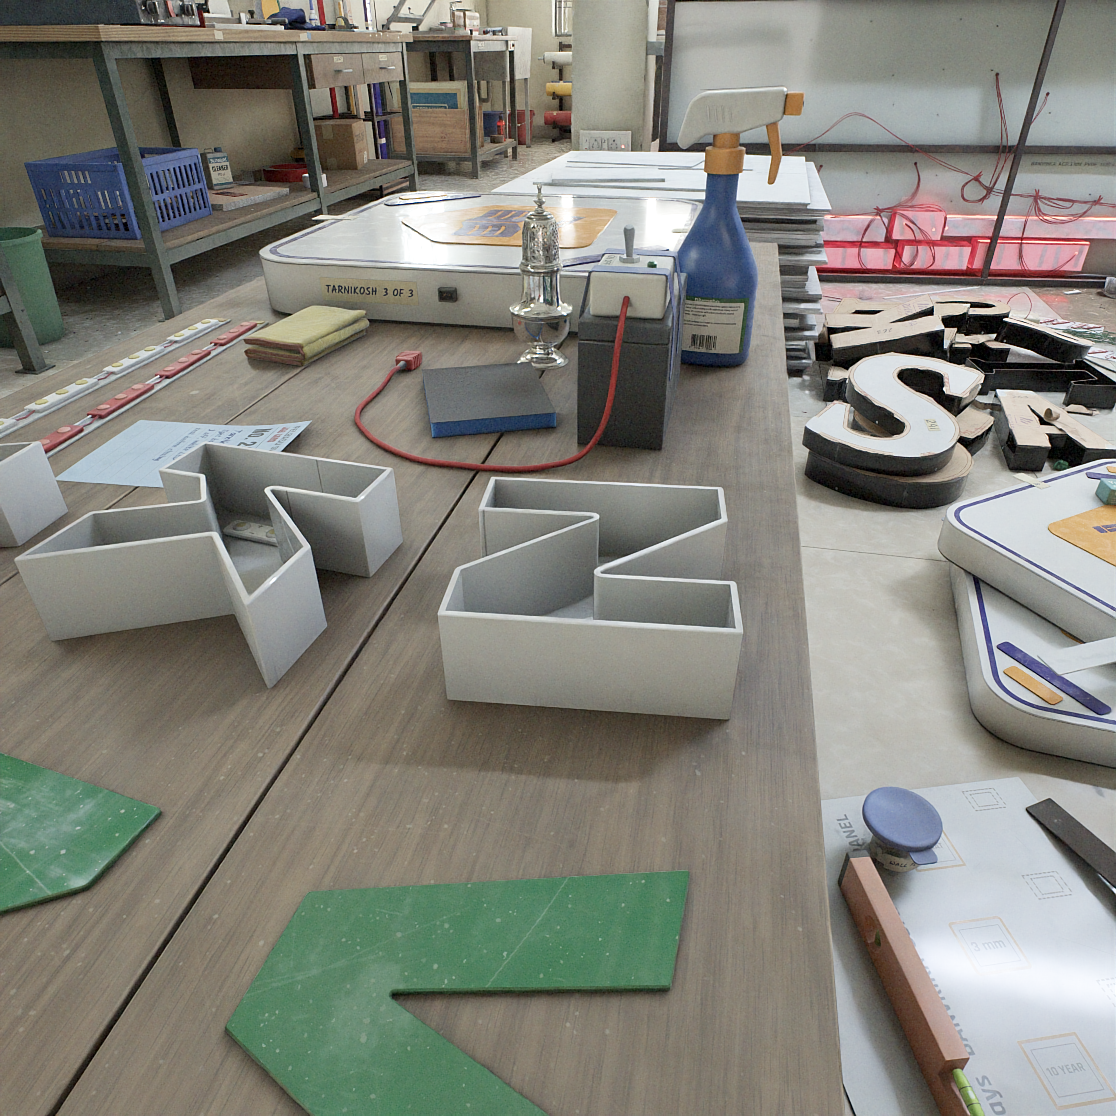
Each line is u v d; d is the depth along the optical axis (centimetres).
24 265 225.1
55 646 39.8
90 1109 22.5
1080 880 84.1
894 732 102.7
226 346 78.8
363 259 84.3
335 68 335.4
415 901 27.6
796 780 32.4
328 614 42.0
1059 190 279.4
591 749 33.9
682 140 65.6
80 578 38.8
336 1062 23.2
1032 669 103.4
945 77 265.2
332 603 42.8
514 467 55.6
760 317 87.1
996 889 83.3
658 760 33.4
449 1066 23.1
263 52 285.4
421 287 82.6
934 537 143.1
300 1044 23.7
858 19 259.3
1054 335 211.4
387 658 39.0
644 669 34.2
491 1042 24.0
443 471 56.0
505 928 26.7
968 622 115.0
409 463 57.1
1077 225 279.9
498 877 28.7
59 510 50.6
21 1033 24.2
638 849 29.7
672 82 274.9
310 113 319.4
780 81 271.1
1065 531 120.4
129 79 312.4
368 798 31.7
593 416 58.2
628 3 262.1
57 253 251.8
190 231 264.4
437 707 36.1
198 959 26.2
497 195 119.8
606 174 214.1
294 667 38.4
